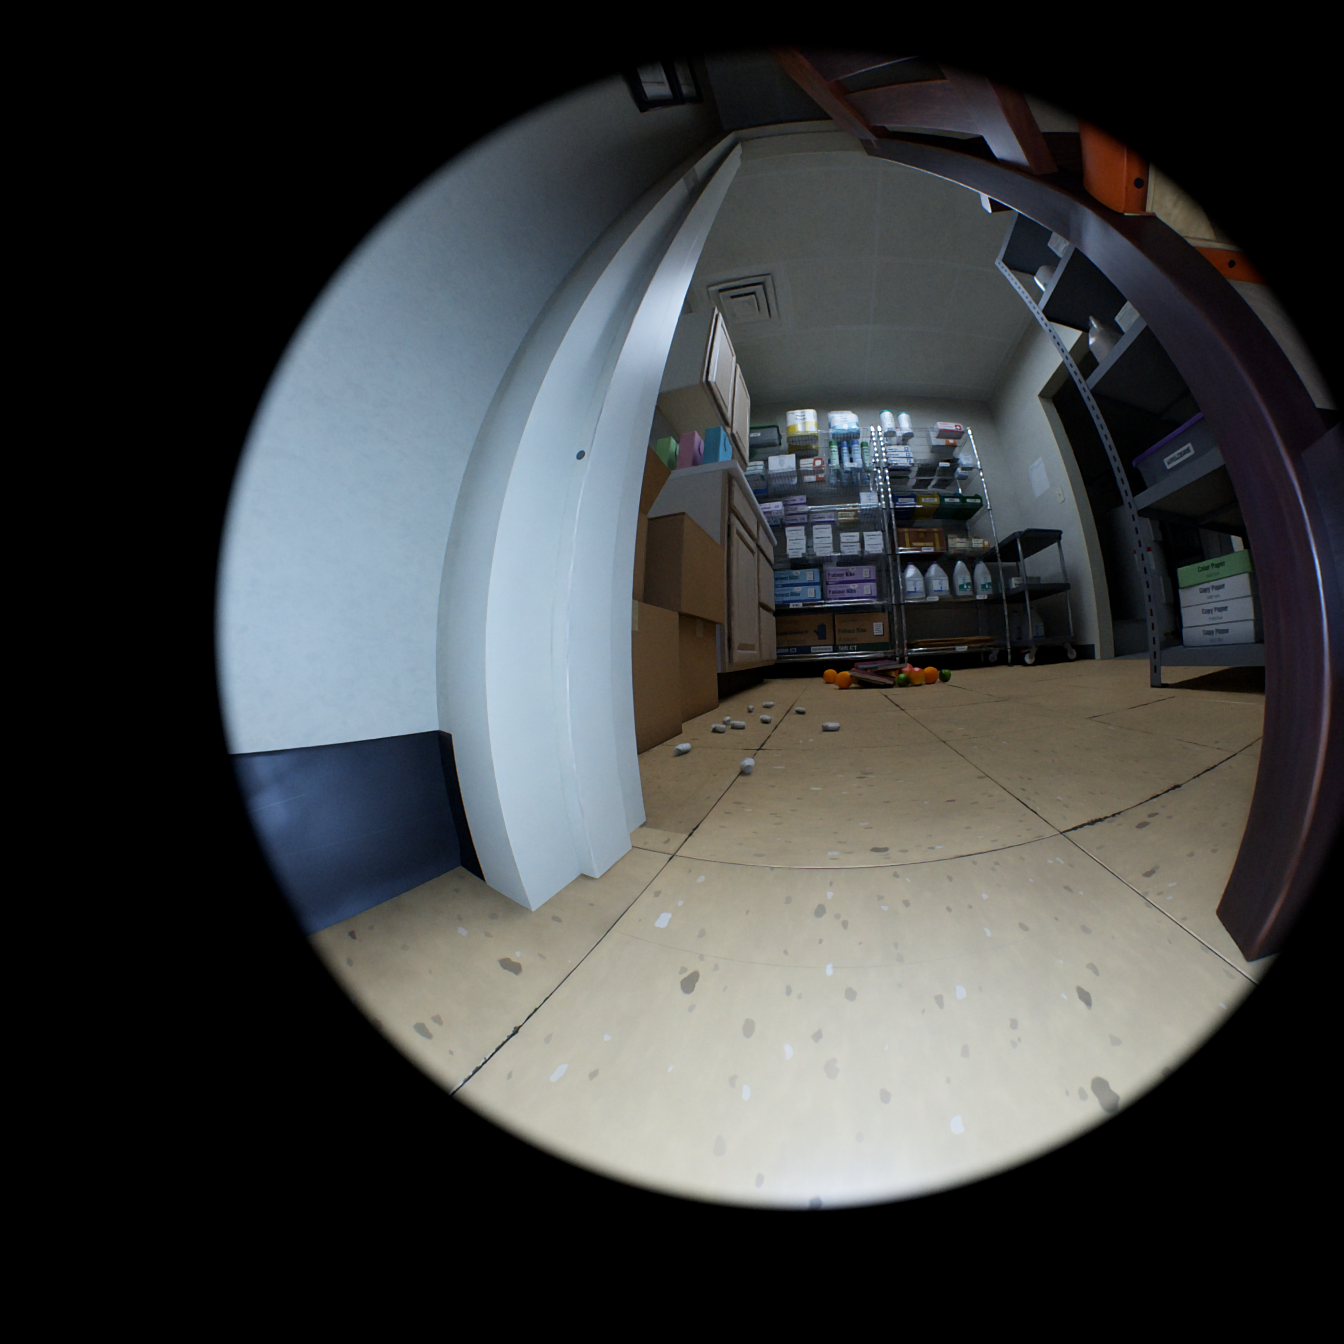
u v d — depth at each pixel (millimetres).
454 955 52
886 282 1384
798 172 650
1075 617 1768
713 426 1563
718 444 1140
